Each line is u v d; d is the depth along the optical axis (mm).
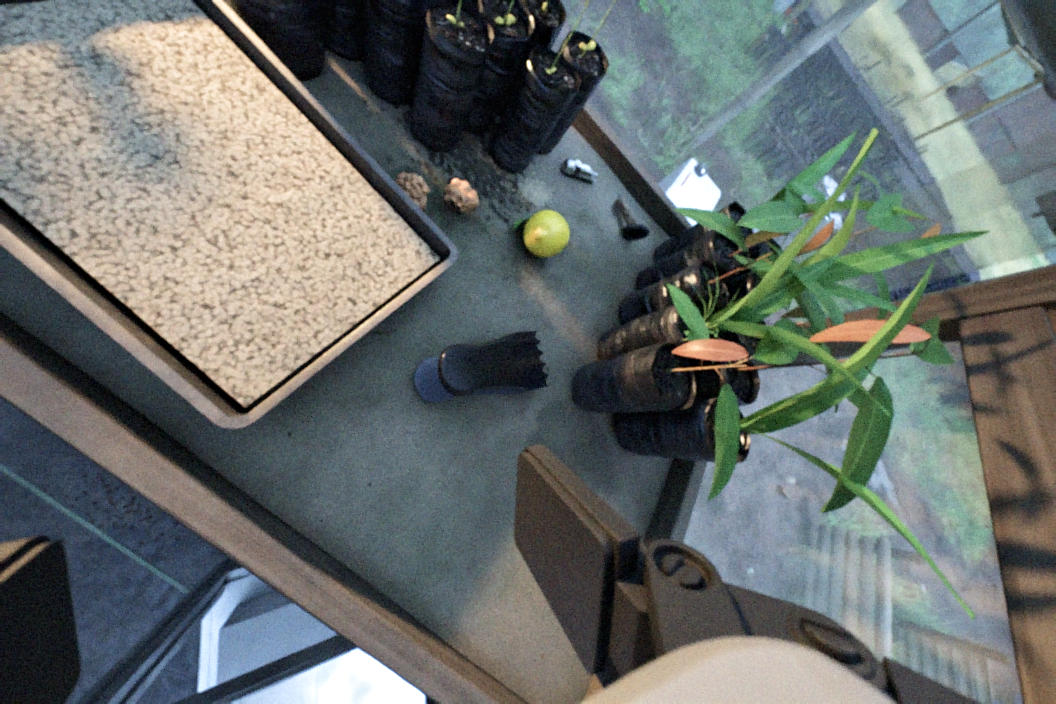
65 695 54
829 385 266
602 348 453
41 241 223
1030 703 251
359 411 314
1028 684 257
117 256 231
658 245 595
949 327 492
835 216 1284
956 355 3438
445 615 300
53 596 52
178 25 290
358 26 380
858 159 234
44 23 247
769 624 51
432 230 330
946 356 280
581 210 537
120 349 254
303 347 266
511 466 367
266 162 290
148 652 448
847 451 232
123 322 217
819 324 322
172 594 740
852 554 1605
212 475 250
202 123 277
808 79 3816
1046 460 328
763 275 374
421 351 356
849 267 392
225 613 667
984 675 1649
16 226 213
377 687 391
